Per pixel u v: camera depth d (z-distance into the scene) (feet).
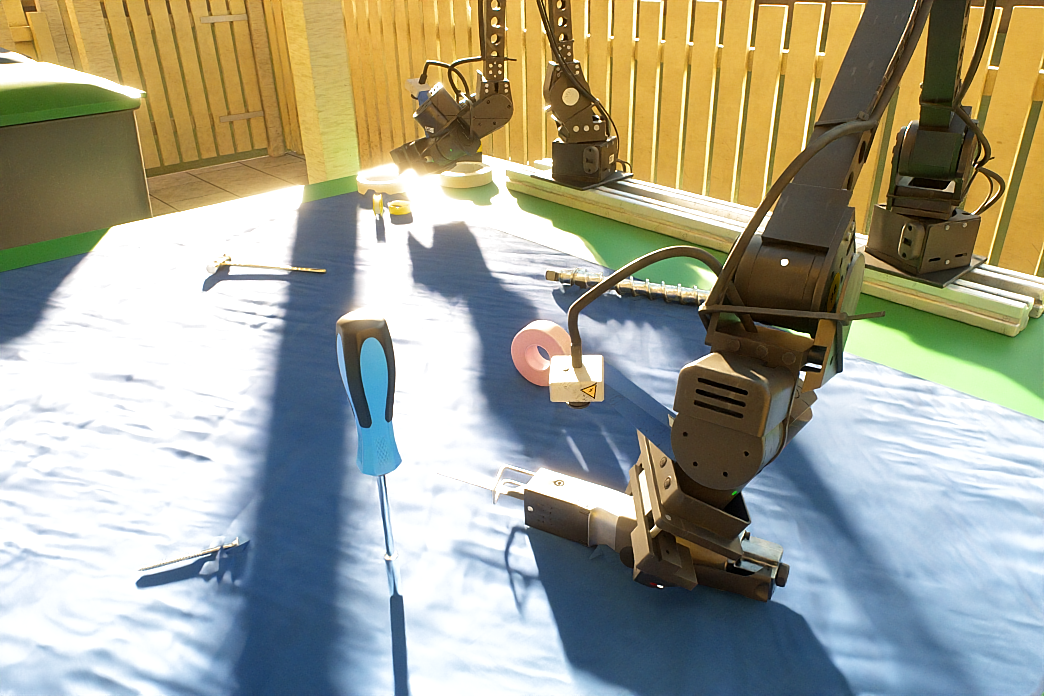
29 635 1.819
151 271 3.916
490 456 2.423
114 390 2.844
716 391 1.475
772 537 2.065
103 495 2.288
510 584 1.932
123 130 5.083
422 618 1.840
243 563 2.015
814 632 1.778
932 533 2.065
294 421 2.629
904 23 1.815
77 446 2.522
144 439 2.550
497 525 2.131
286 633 1.808
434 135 4.494
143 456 2.463
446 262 3.940
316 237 4.331
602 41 9.977
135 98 5.047
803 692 1.636
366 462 1.682
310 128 5.625
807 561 1.982
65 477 2.372
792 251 1.589
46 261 4.087
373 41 13.796
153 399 2.780
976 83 6.976
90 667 1.733
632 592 1.900
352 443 2.503
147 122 15.726
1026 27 6.565
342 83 5.530
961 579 1.915
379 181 5.270
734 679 1.669
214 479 2.347
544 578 1.948
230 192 15.161
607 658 1.725
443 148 4.563
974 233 3.271
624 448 2.446
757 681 1.663
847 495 2.215
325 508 2.213
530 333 2.726
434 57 12.651
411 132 13.821
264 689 1.672
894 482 2.263
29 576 1.994
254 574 1.982
